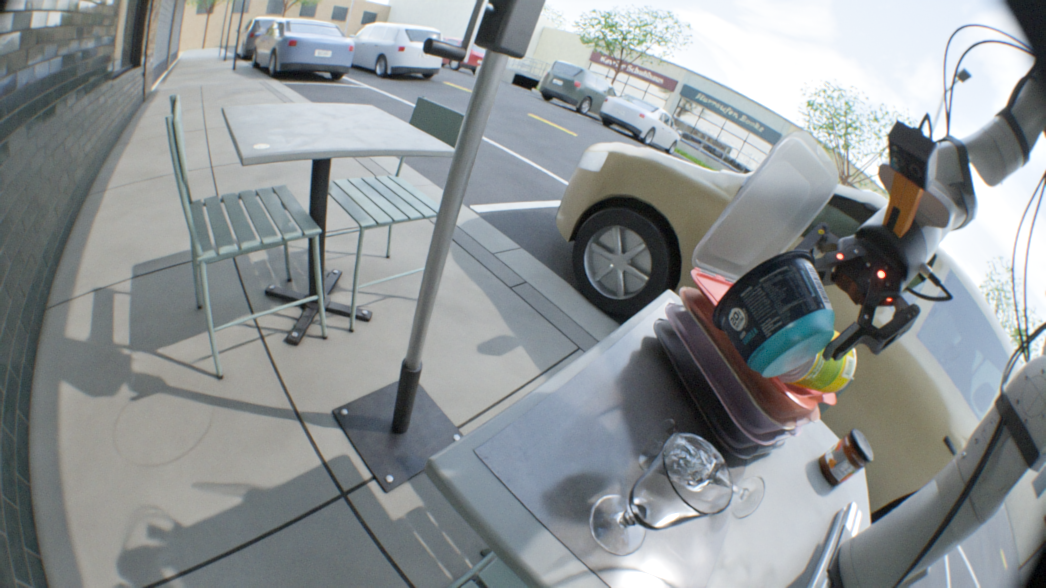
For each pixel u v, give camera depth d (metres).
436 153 0.905
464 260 1.927
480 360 1.380
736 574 0.222
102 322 0.770
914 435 0.805
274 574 0.571
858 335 0.185
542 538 0.222
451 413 1.143
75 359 0.612
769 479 0.330
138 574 0.365
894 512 0.171
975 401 0.673
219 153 2.078
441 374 1.260
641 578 0.209
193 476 0.643
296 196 1.904
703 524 0.261
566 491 0.258
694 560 0.229
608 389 0.370
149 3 1.719
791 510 0.296
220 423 0.794
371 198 1.170
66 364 0.575
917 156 0.112
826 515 0.298
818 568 0.223
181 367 0.850
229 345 0.999
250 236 0.792
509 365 1.412
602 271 1.918
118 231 1.102
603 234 1.904
